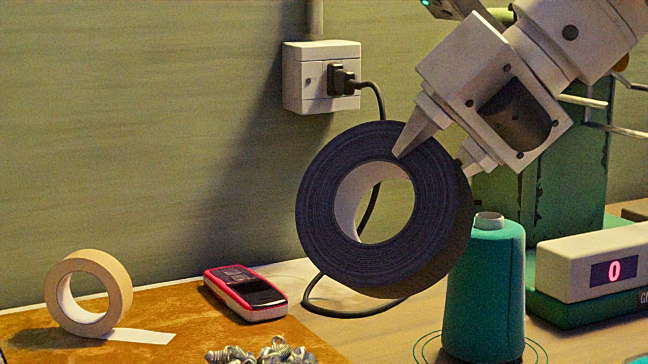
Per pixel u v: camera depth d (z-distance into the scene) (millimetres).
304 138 1145
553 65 665
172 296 1035
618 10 642
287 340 919
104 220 1042
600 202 1157
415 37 1191
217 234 1116
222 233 1119
